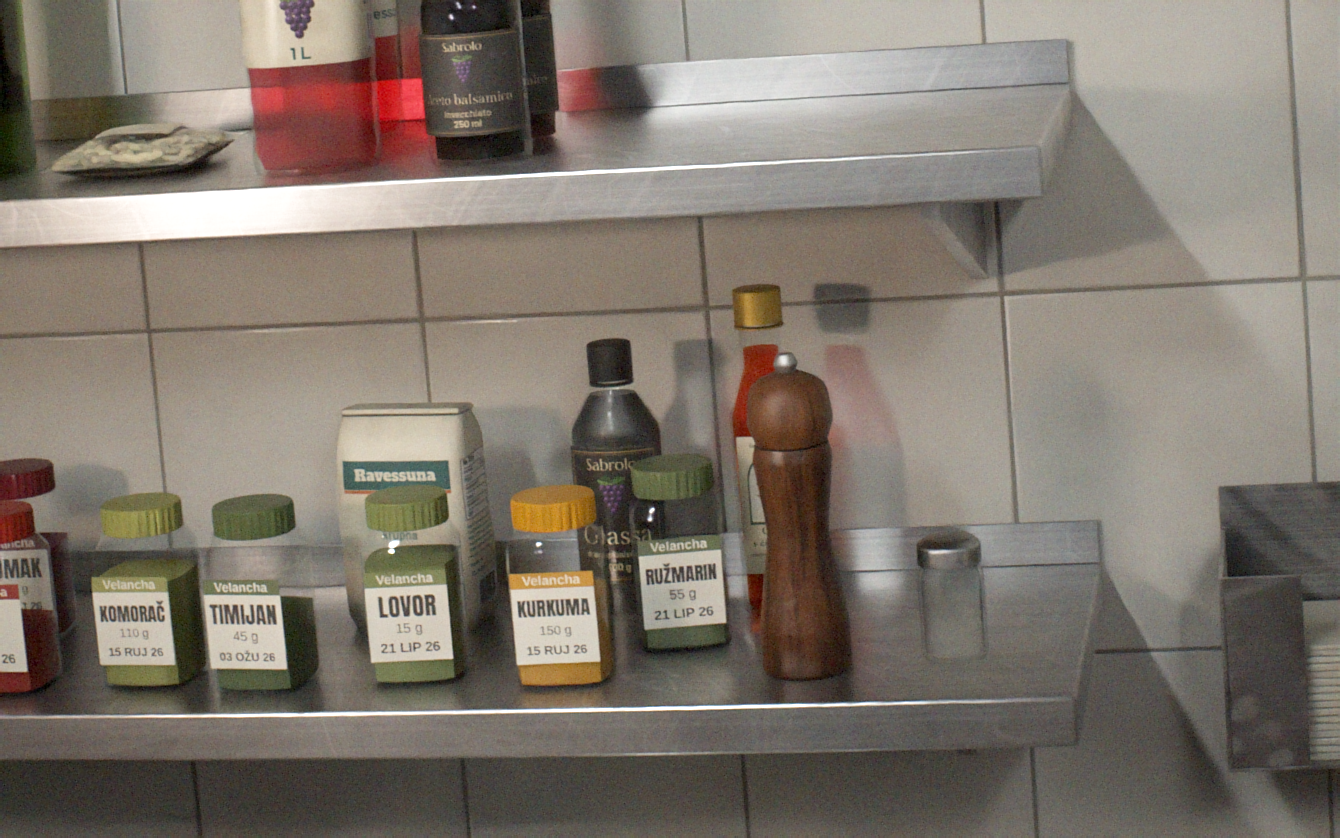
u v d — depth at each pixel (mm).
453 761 2286
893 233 2192
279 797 2313
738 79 2194
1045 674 1937
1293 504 2153
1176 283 2161
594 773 2267
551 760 2272
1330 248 2138
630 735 1943
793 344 2212
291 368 2280
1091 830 2206
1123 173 2159
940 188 1876
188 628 2060
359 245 2262
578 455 2134
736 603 2155
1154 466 2174
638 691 1971
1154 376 2168
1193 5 2140
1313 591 2156
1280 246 2144
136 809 2335
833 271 2202
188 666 2057
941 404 2197
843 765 2234
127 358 2302
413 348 2262
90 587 2317
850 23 2183
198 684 2057
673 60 2208
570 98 2216
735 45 2199
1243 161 2144
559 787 2273
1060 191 2168
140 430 2305
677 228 2219
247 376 2287
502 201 1925
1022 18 2162
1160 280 2161
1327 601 2143
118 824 2339
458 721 1962
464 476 2130
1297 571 2157
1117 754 2197
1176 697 2186
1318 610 2124
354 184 1941
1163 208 2156
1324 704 2050
